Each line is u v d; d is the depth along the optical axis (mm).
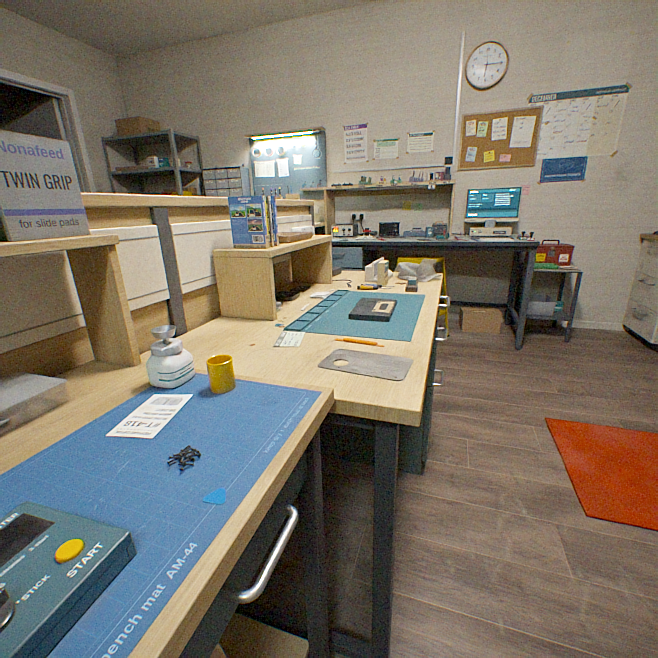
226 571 265
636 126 2475
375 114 2976
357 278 1421
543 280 2962
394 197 3134
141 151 3813
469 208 2823
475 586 986
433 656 836
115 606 228
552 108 2590
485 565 1043
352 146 3112
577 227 2770
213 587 251
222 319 933
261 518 314
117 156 3665
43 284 540
